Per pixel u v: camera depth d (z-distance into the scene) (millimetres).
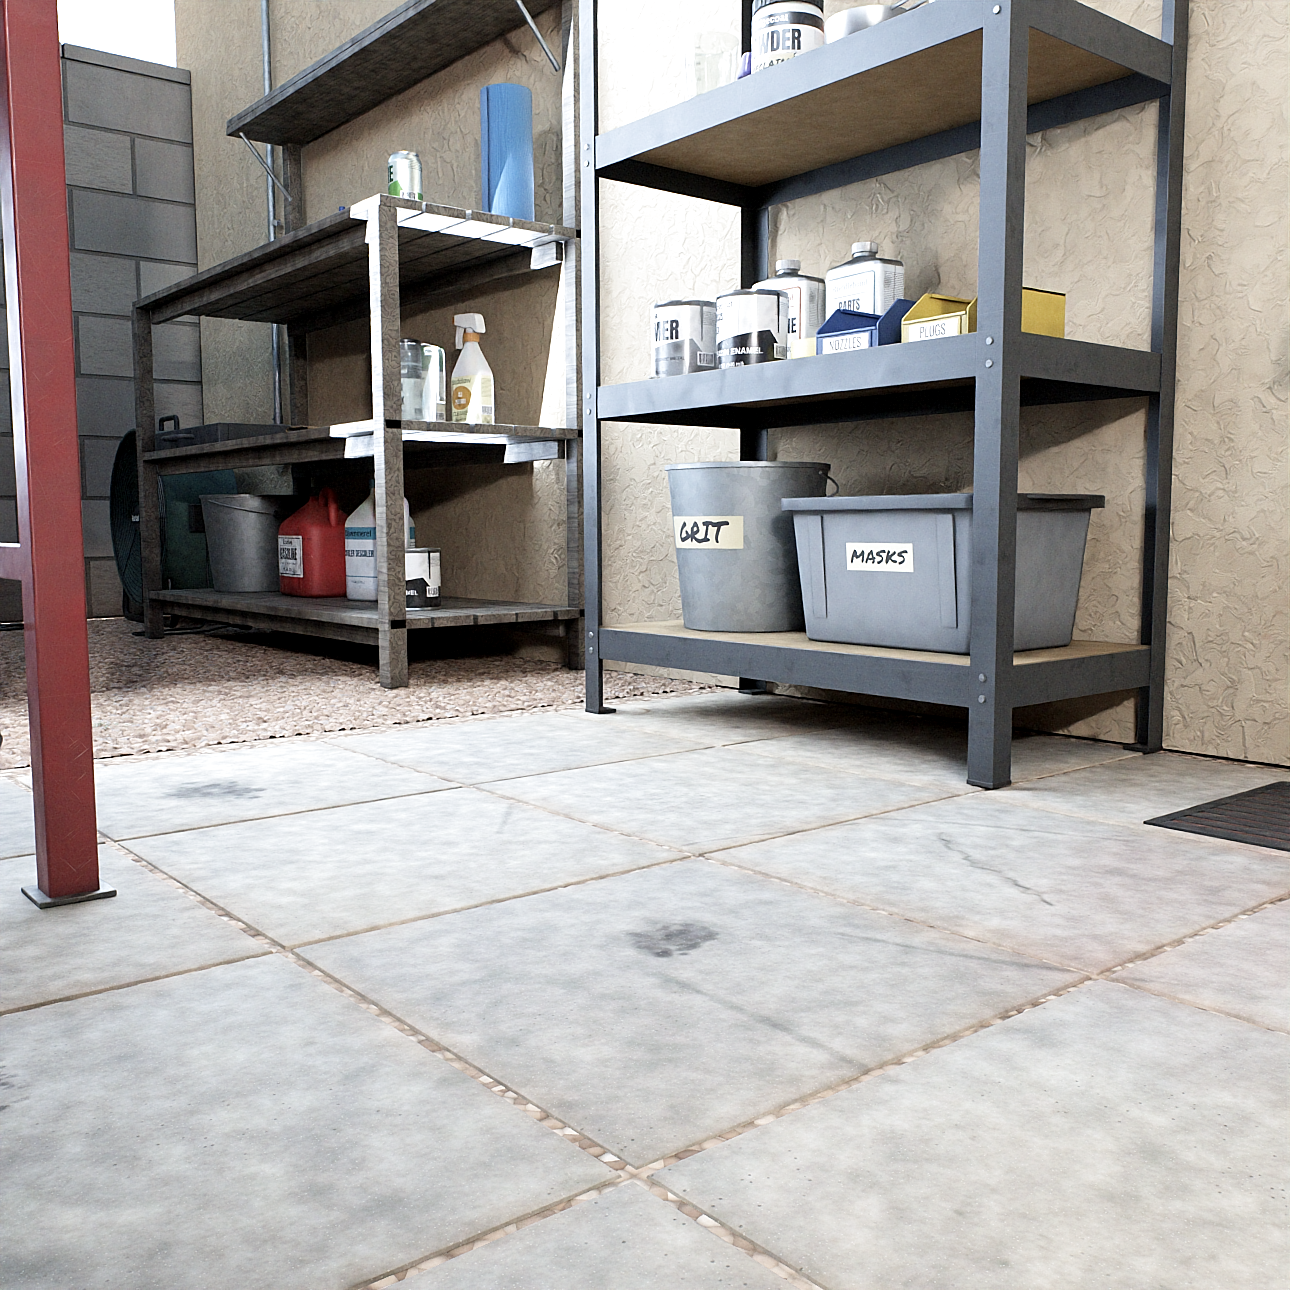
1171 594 1665
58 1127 640
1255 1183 580
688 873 1101
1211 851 1162
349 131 3366
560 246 2555
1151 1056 718
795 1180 586
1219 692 1624
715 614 1904
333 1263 522
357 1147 618
